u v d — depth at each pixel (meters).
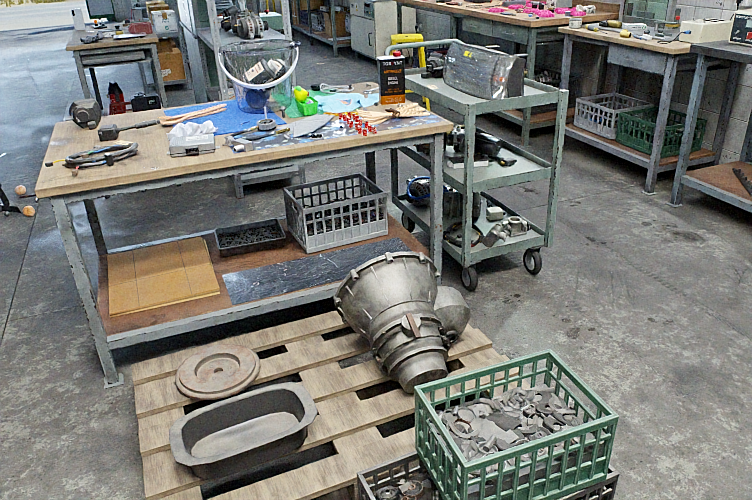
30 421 2.065
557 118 2.467
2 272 3.038
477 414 1.551
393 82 2.525
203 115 2.488
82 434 2.002
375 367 2.038
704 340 2.328
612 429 1.403
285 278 2.502
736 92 3.533
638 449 1.856
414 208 3.123
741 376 2.133
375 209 2.885
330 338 2.400
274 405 1.827
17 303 2.765
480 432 1.500
